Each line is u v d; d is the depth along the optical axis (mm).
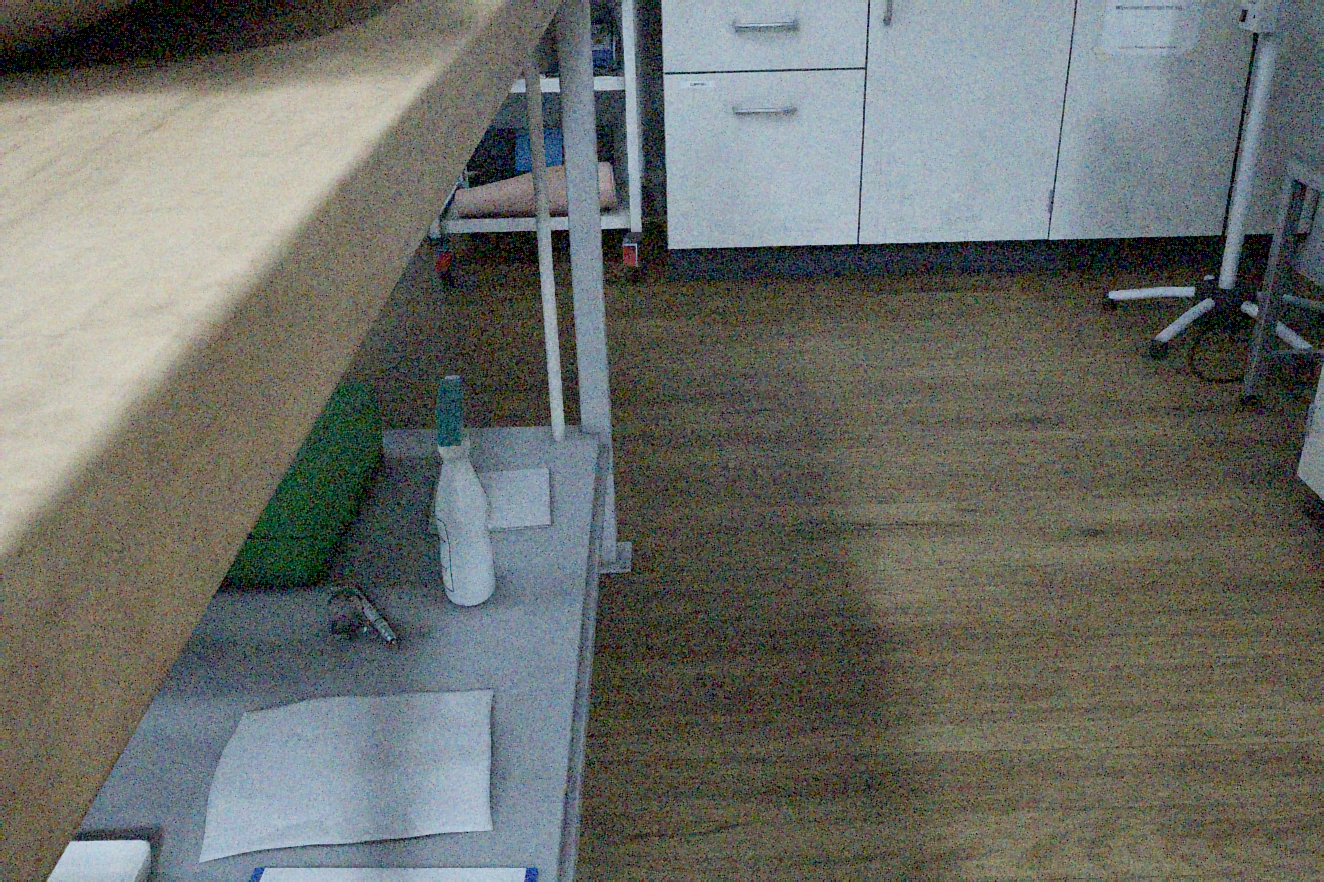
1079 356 2401
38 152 228
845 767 1359
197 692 1159
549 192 2832
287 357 174
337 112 256
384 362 2460
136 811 1017
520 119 3201
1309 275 2774
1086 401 2212
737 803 1312
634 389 2309
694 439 2111
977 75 2588
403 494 1504
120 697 119
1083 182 2698
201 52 338
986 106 2618
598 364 1604
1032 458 2016
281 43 350
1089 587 1669
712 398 2263
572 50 1422
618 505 1908
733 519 1860
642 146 3238
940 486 1938
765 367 2389
